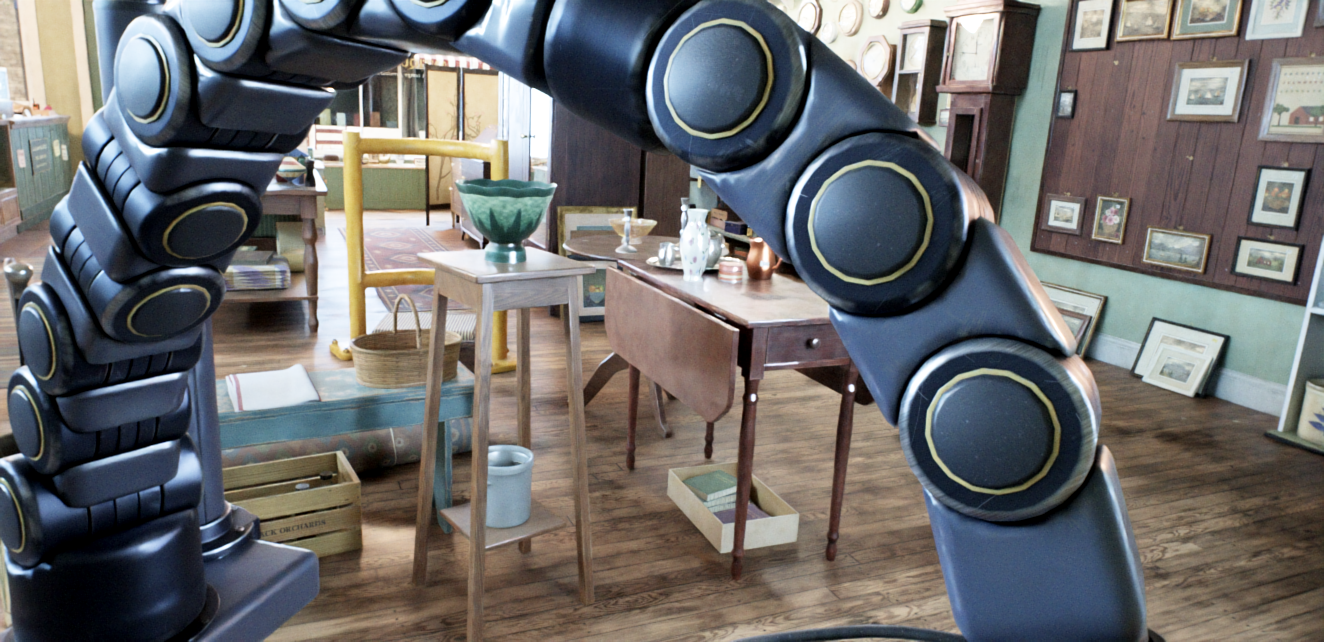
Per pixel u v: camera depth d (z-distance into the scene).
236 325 4.515
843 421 2.290
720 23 0.218
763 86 0.213
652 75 0.230
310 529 2.237
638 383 2.878
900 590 2.260
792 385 3.996
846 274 0.204
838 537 2.374
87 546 0.466
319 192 4.244
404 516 2.519
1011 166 5.296
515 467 1.999
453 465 2.897
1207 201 4.166
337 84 0.360
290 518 2.204
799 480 2.928
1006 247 0.198
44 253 6.143
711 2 0.222
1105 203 4.667
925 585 2.292
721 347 2.086
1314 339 3.582
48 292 0.417
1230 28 4.019
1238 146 4.019
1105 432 3.581
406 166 9.870
